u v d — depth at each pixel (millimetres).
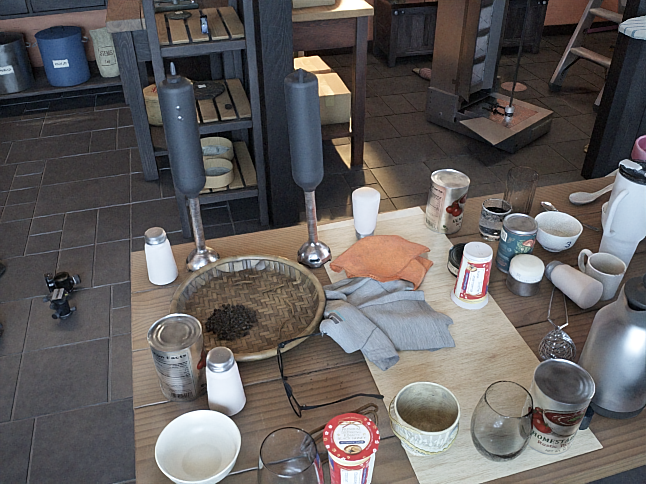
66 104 3778
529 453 822
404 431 781
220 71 3658
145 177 2948
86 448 1707
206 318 1050
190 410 892
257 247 1227
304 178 1050
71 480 1622
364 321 999
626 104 2685
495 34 3283
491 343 996
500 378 934
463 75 3150
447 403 828
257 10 2098
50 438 1734
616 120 2722
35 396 1863
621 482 1597
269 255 1151
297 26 2575
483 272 1025
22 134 3429
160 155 2906
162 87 940
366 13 2590
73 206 2779
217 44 2122
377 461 819
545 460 812
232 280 1135
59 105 3768
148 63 3942
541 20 4333
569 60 3747
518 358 967
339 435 727
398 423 775
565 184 1422
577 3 4752
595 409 872
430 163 3078
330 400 906
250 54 2168
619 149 2836
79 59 3595
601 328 824
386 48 4241
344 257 1163
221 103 2439
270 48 2157
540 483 786
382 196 2819
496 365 956
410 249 1174
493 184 2901
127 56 2586
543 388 776
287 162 2454
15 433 1748
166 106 953
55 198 2839
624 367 806
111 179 2981
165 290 1119
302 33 2599
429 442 772
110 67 3712
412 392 838
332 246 1223
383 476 800
